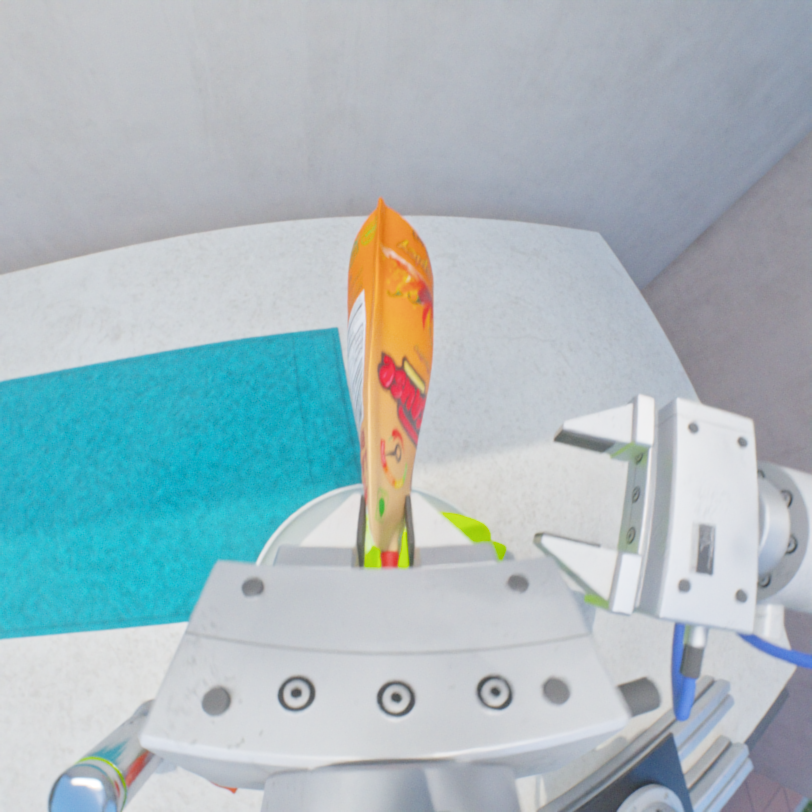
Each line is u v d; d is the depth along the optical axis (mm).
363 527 128
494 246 590
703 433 127
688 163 633
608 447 152
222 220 570
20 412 294
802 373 702
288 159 499
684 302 1057
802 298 667
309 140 477
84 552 265
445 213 714
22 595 228
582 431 151
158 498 309
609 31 360
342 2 295
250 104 389
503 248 594
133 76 295
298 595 78
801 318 681
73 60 250
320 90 401
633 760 275
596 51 391
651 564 119
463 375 457
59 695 207
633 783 243
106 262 406
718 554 106
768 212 696
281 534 277
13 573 233
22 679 201
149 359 364
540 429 452
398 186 618
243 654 61
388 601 78
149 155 400
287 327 429
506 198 700
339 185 582
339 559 101
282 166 508
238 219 582
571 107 491
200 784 209
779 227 679
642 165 636
